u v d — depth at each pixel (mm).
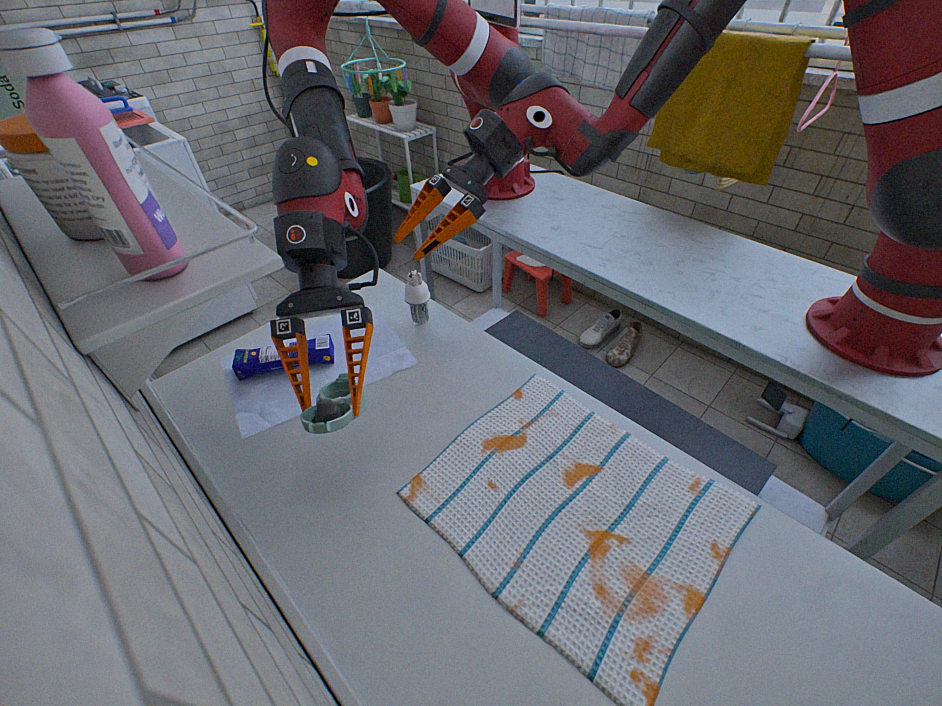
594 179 1966
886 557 1343
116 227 398
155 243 418
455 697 438
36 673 79
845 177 1362
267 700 202
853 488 1134
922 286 665
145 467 308
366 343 578
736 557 528
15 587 90
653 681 441
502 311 1915
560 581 512
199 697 136
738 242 1048
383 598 505
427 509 579
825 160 1375
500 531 556
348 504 590
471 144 756
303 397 582
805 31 1093
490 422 681
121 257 424
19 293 308
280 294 2425
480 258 2224
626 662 453
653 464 620
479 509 578
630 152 1791
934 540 1376
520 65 901
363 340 590
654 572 517
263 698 198
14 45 315
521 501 586
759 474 1203
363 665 459
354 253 2383
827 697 431
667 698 433
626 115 670
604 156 716
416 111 2542
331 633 481
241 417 702
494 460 632
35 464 139
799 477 1544
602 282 964
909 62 430
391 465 632
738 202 1607
